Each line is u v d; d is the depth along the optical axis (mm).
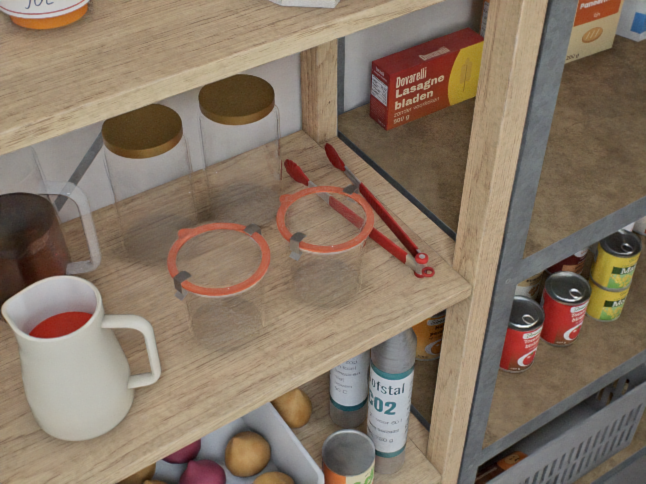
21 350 826
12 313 833
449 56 1260
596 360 1505
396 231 1104
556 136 1272
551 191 1183
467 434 1308
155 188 1192
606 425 1706
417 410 1431
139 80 628
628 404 1706
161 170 1208
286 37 672
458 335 1135
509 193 976
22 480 869
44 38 670
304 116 1268
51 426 873
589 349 1523
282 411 1368
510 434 1402
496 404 1440
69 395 841
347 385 1326
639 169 1216
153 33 675
